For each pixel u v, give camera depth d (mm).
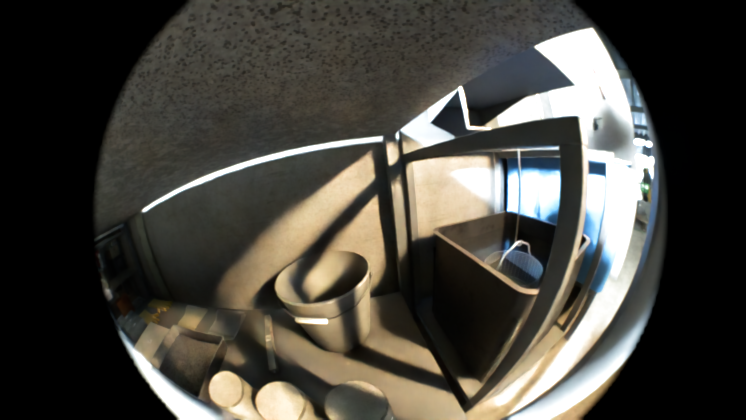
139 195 171
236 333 435
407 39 100
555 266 124
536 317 142
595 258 239
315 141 477
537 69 190
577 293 503
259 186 555
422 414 207
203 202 504
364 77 167
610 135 312
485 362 293
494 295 291
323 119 299
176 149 147
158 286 445
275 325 523
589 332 246
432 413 204
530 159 546
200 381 143
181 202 466
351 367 370
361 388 182
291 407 129
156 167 141
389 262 723
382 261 716
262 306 657
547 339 326
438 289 576
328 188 611
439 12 62
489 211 775
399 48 114
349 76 160
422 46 110
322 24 70
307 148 564
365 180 630
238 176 526
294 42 81
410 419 198
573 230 102
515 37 64
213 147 236
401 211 608
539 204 543
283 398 142
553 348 329
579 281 330
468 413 253
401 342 449
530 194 585
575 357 204
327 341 393
